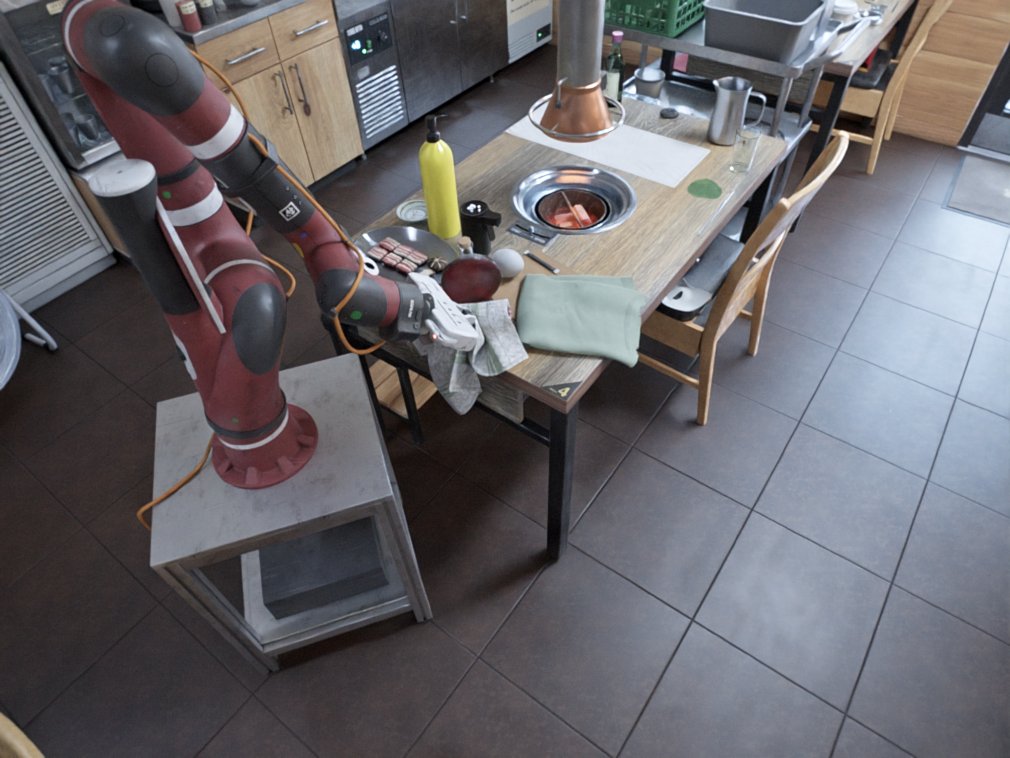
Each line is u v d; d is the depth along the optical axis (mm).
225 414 1099
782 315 2400
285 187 971
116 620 1689
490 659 1597
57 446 2087
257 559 1636
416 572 1444
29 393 2250
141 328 2461
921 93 3133
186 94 795
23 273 2454
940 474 1914
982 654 1563
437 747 1468
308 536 1564
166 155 974
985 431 2015
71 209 2495
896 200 2887
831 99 2308
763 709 1499
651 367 2243
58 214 2458
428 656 1607
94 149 2399
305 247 1081
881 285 2498
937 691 1510
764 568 1735
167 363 2329
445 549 1802
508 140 1897
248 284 1029
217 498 1198
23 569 1795
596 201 1747
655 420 2086
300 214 1019
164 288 918
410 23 3011
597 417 2102
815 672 1550
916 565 1725
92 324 2486
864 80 2803
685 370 2229
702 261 1966
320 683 1570
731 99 1739
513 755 1452
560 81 1390
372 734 1490
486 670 1580
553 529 1649
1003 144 3085
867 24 1907
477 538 1822
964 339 2289
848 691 1519
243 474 1220
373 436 1285
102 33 738
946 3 2464
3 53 2095
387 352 1597
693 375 2212
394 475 1809
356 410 1331
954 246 2651
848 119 3410
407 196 3022
